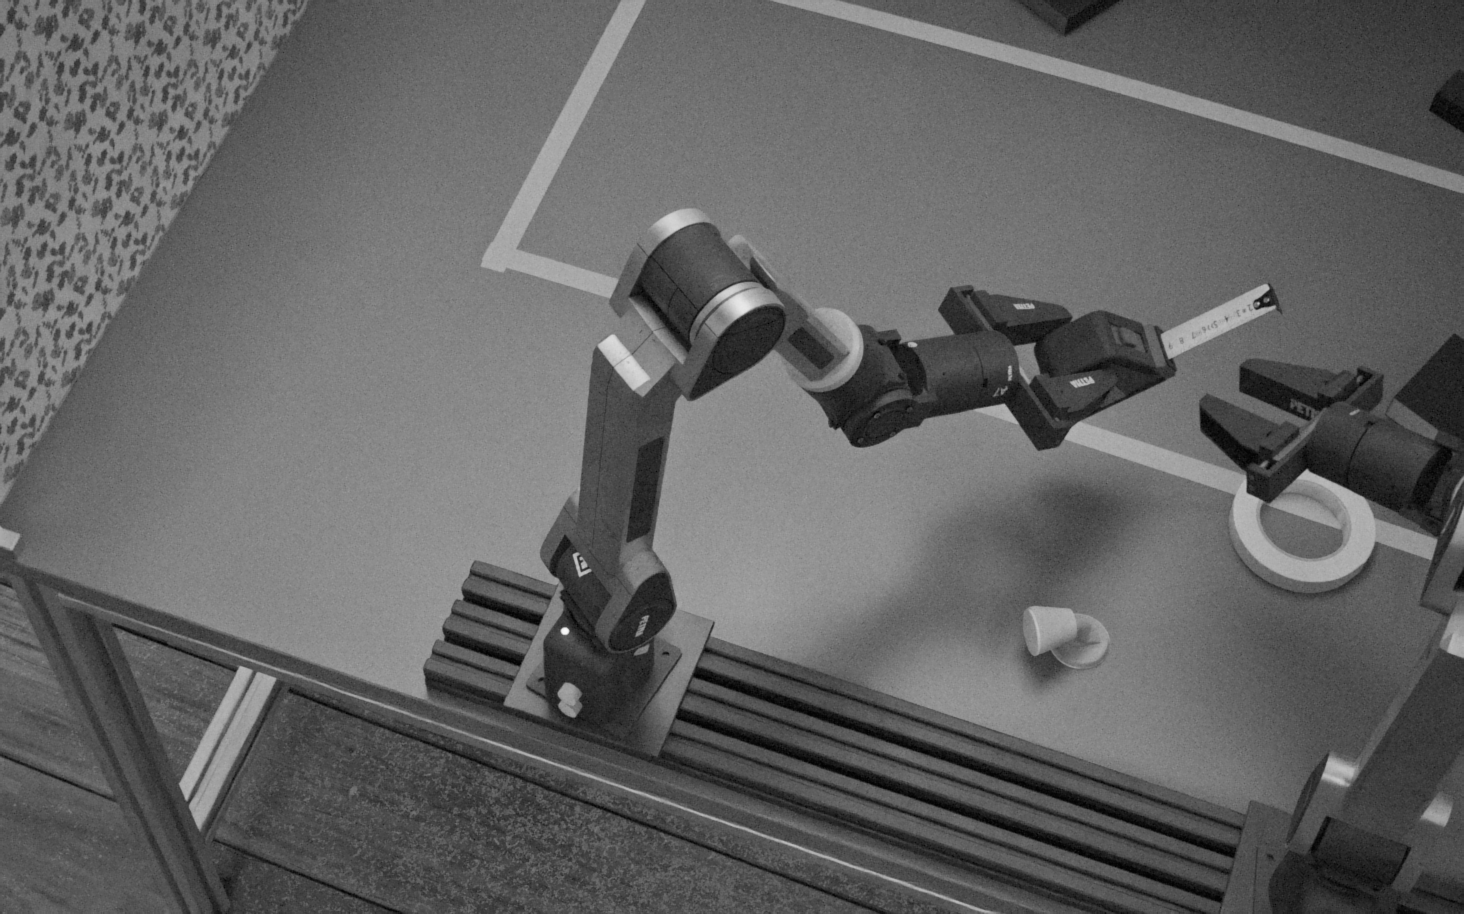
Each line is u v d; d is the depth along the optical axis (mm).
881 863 1663
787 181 1940
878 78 1994
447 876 2590
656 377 1345
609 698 1626
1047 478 1799
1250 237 1909
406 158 1958
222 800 2420
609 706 1637
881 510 1787
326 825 2621
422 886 2585
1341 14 2031
